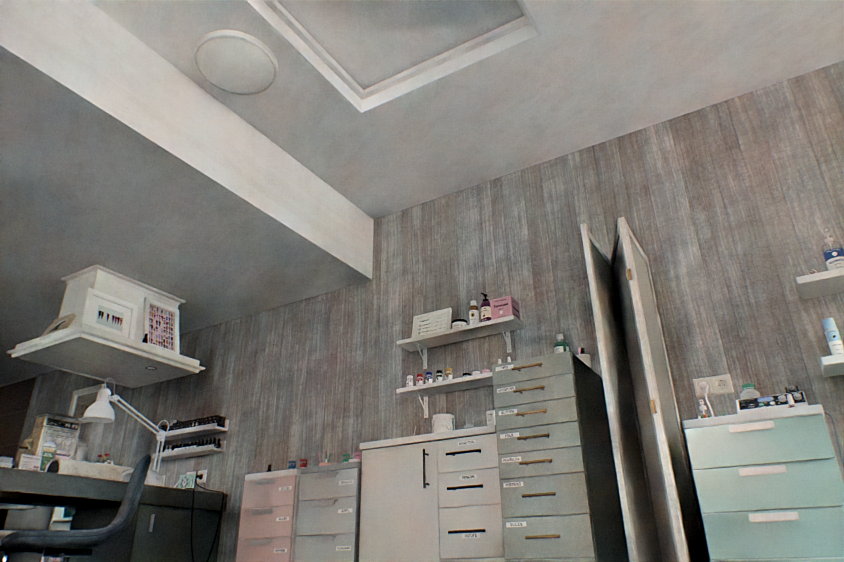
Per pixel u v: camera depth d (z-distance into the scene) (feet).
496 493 8.278
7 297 13.491
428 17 9.356
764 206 9.309
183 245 11.484
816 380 8.124
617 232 8.796
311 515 9.720
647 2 8.487
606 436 8.970
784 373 8.347
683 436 8.708
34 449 14.939
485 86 9.912
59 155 8.988
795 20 8.803
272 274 12.645
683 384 8.966
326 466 9.915
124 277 12.609
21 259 11.896
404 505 8.928
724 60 9.477
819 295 8.423
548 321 10.466
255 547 10.060
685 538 7.024
